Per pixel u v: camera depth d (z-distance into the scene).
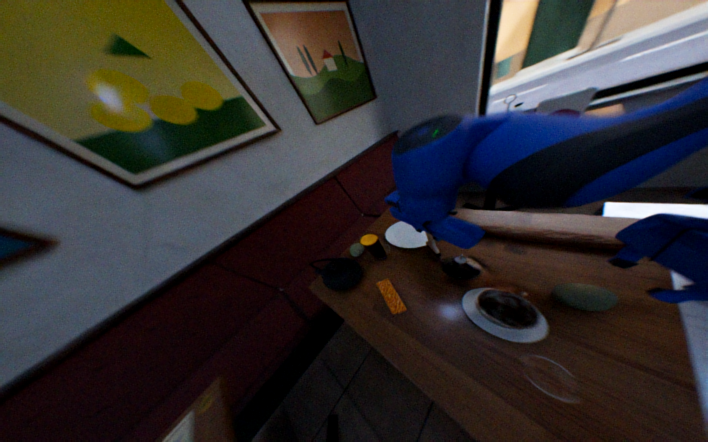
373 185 1.408
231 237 0.818
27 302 0.507
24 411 0.518
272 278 0.975
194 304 0.751
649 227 0.239
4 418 0.498
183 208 0.691
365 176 1.321
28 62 0.415
